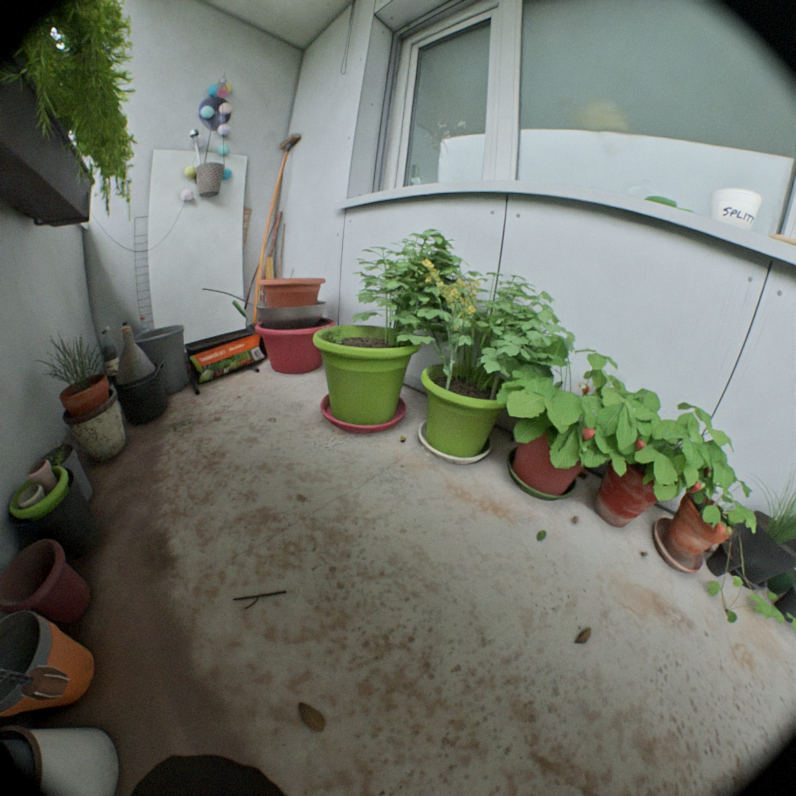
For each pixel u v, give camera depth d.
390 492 0.595
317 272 1.325
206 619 0.257
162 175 0.718
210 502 0.478
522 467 0.620
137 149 0.534
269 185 1.271
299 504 0.529
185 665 0.176
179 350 0.864
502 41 0.357
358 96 0.702
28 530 0.136
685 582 0.273
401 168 1.025
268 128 0.993
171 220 0.900
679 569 0.299
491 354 0.578
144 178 0.662
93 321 0.795
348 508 0.539
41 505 0.164
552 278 0.613
